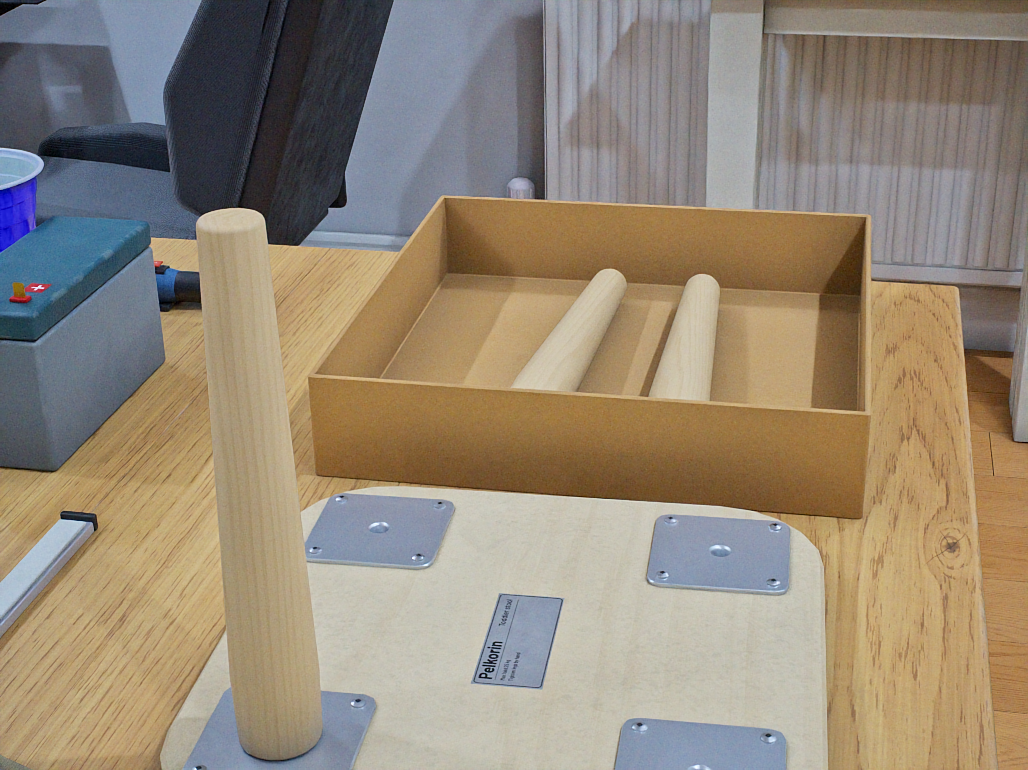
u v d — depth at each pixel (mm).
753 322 1045
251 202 2347
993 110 2569
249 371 555
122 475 879
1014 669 1970
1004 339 2813
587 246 1105
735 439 814
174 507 846
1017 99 2554
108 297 928
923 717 671
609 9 2635
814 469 812
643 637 697
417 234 1046
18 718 684
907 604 748
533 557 758
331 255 1182
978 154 2607
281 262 1171
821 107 2627
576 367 931
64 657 724
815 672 671
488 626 706
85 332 903
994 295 2783
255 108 2281
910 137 2616
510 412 833
